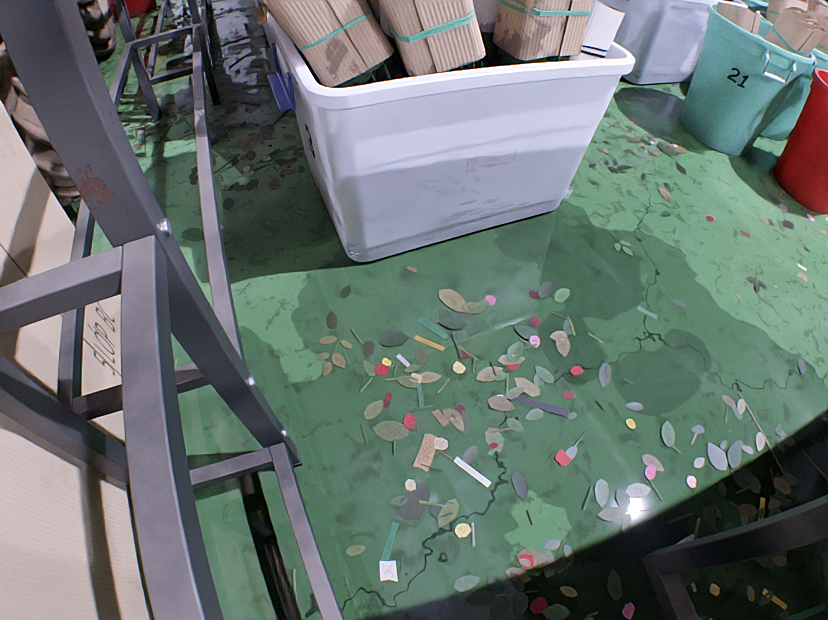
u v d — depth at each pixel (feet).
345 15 2.113
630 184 4.198
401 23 2.082
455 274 3.380
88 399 1.522
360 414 2.673
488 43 2.722
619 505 2.317
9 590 0.863
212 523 2.206
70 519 1.389
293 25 2.092
